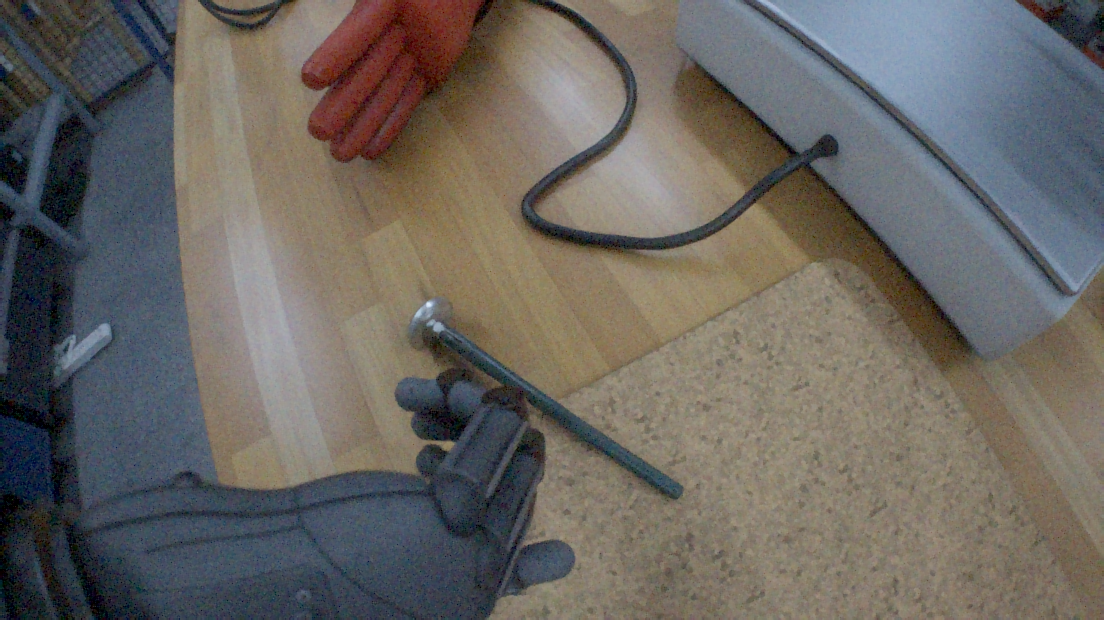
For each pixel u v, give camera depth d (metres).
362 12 0.247
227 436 0.244
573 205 0.286
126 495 0.078
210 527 0.078
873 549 0.187
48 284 1.340
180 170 0.346
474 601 0.105
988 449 0.197
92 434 1.228
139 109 1.967
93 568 0.067
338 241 0.293
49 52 1.715
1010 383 0.212
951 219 0.190
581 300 0.259
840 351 0.229
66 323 1.434
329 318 0.269
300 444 0.239
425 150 0.318
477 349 0.235
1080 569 0.164
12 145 1.371
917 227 0.211
